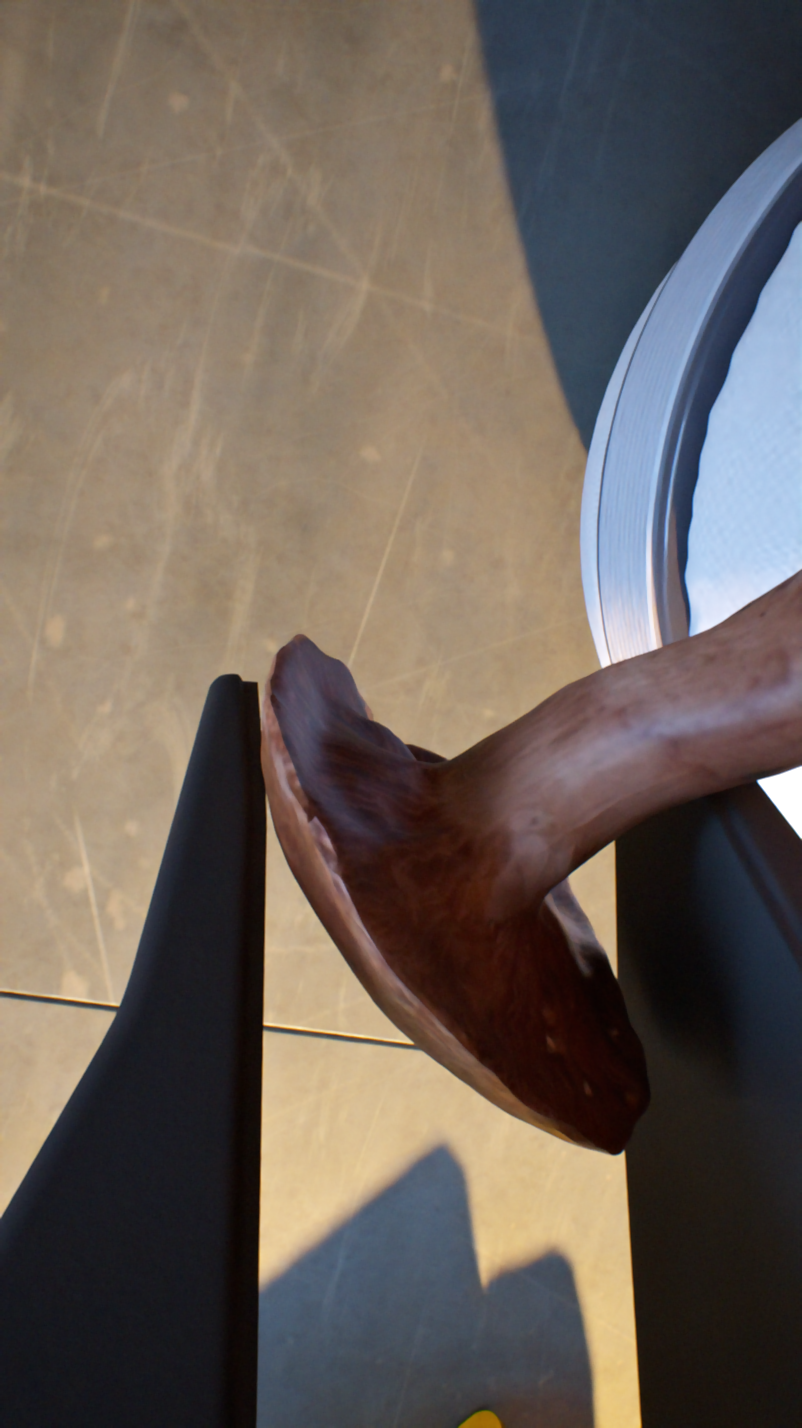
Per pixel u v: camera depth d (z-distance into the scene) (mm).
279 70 216
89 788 236
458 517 242
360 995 261
